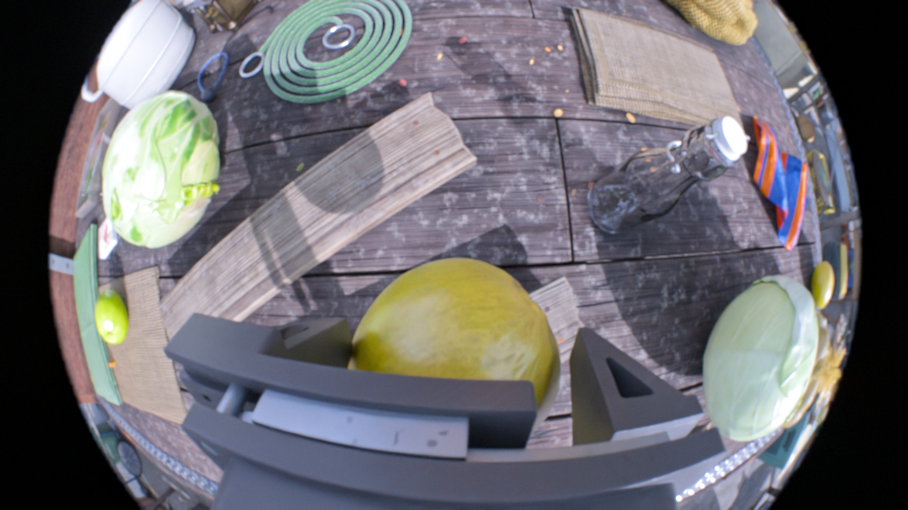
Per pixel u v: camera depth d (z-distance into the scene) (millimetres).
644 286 330
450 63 363
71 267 322
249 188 353
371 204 290
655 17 369
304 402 53
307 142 356
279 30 376
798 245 356
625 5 372
